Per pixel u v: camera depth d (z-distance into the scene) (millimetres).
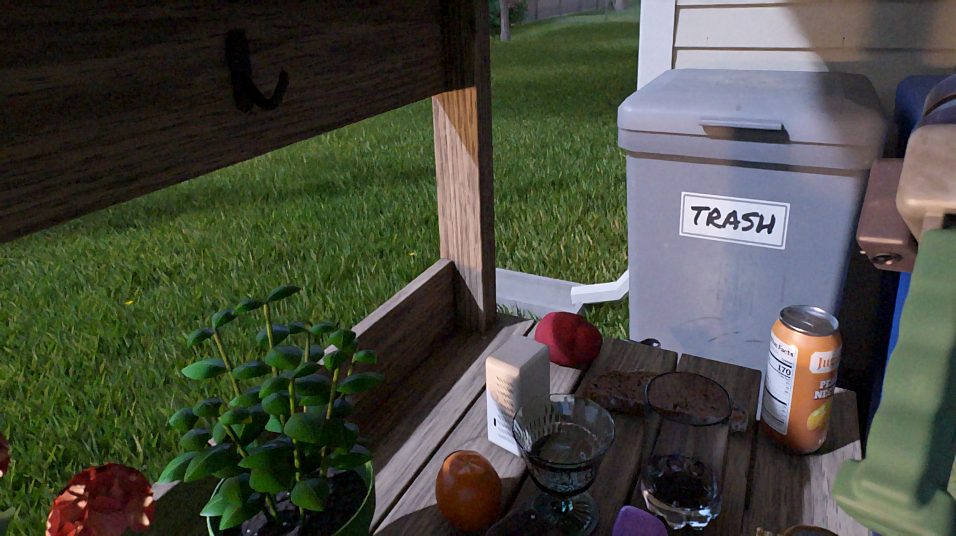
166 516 494
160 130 453
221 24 490
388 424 716
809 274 1474
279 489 400
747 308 1574
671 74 1832
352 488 490
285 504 477
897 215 265
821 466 628
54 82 385
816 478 614
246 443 425
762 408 666
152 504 266
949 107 249
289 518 464
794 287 1501
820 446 637
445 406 742
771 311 1548
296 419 397
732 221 1515
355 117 652
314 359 493
